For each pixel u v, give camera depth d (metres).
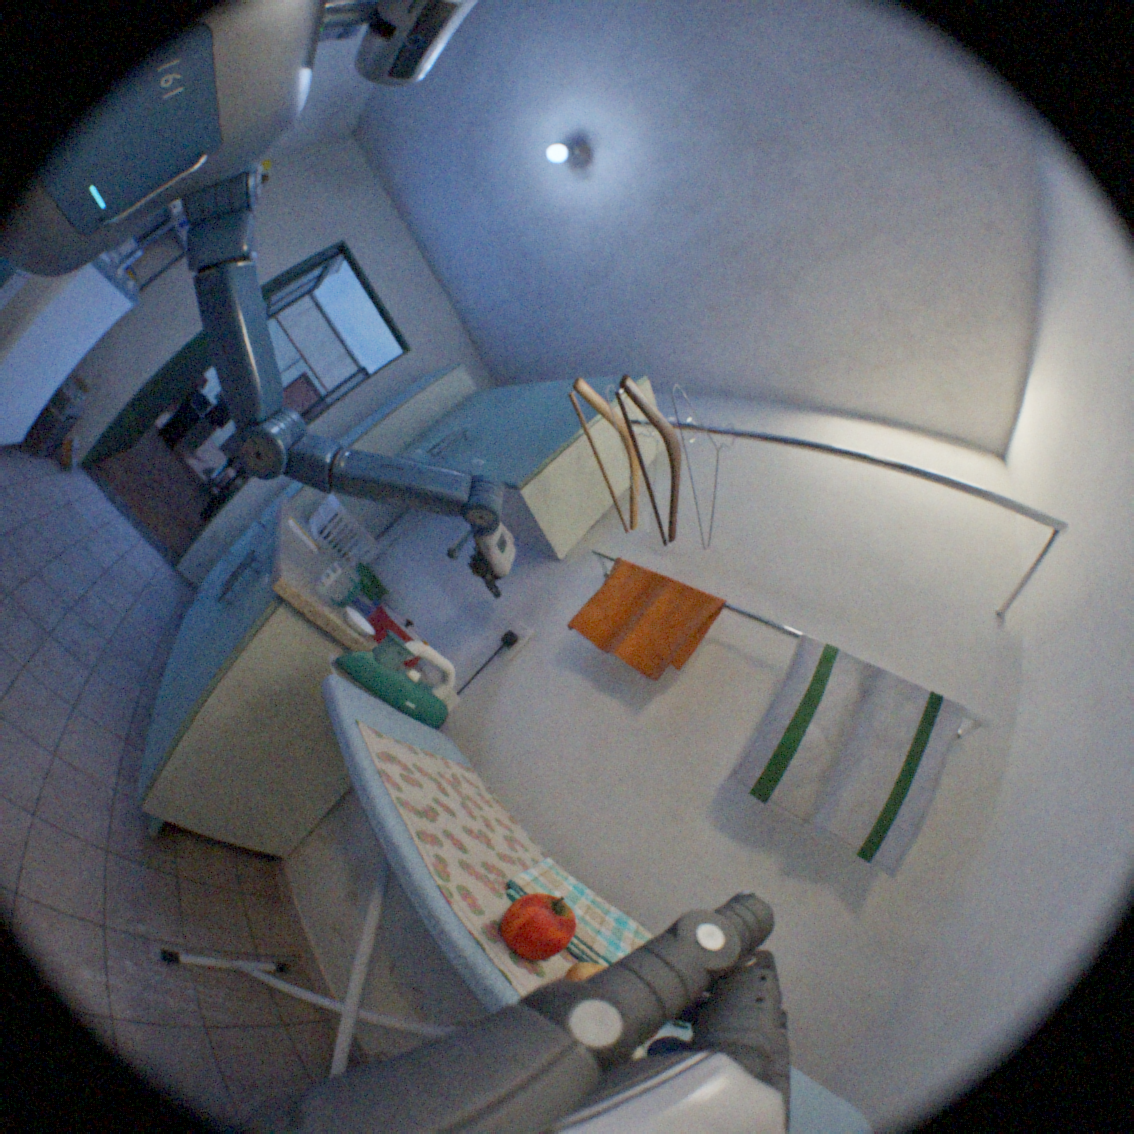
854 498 0.765
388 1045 0.268
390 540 1.640
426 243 1.586
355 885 0.586
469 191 1.131
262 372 0.403
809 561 0.721
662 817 0.524
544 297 1.509
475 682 0.886
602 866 0.499
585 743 0.674
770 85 0.269
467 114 0.726
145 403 1.029
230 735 0.527
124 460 1.222
